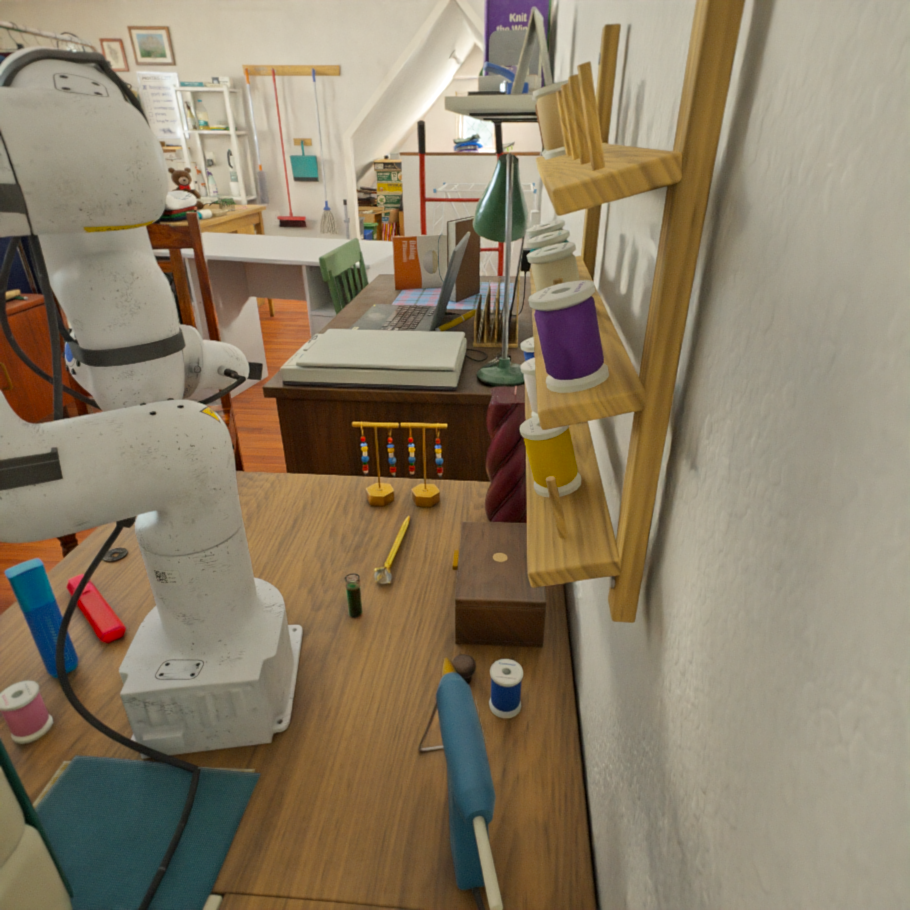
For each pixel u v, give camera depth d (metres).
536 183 4.039
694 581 0.242
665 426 0.266
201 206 4.037
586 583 0.557
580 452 0.407
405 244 2.035
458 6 5.560
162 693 0.494
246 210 4.077
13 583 0.544
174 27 5.532
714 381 0.228
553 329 0.267
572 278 0.365
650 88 0.371
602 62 0.470
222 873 0.444
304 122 5.768
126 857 0.454
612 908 0.389
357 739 0.537
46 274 0.448
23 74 0.405
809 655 0.151
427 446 1.336
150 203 0.412
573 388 0.276
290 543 0.794
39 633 0.574
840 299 0.144
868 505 0.129
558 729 0.546
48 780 0.509
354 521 0.839
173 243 1.734
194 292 2.855
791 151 0.174
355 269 2.162
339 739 0.537
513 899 0.428
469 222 1.895
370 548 0.784
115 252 0.503
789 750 0.160
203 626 0.516
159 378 0.559
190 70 5.669
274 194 6.080
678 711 0.258
